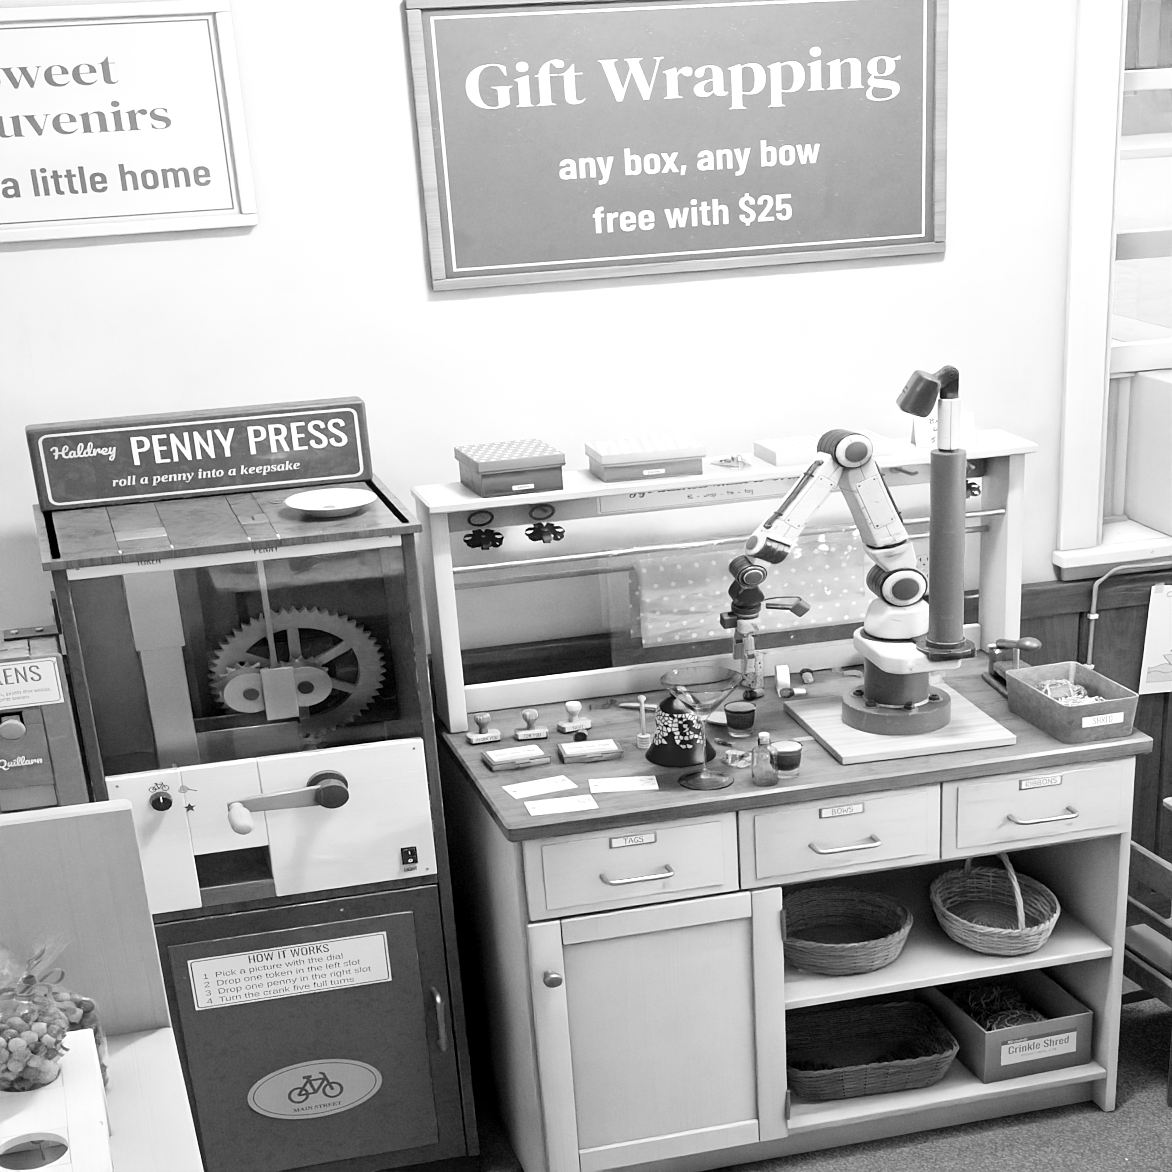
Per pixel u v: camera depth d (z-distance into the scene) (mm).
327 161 3155
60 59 2990
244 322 3222
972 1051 3540
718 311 3420
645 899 3132
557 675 3511
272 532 2927
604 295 3357
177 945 3119
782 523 3092
